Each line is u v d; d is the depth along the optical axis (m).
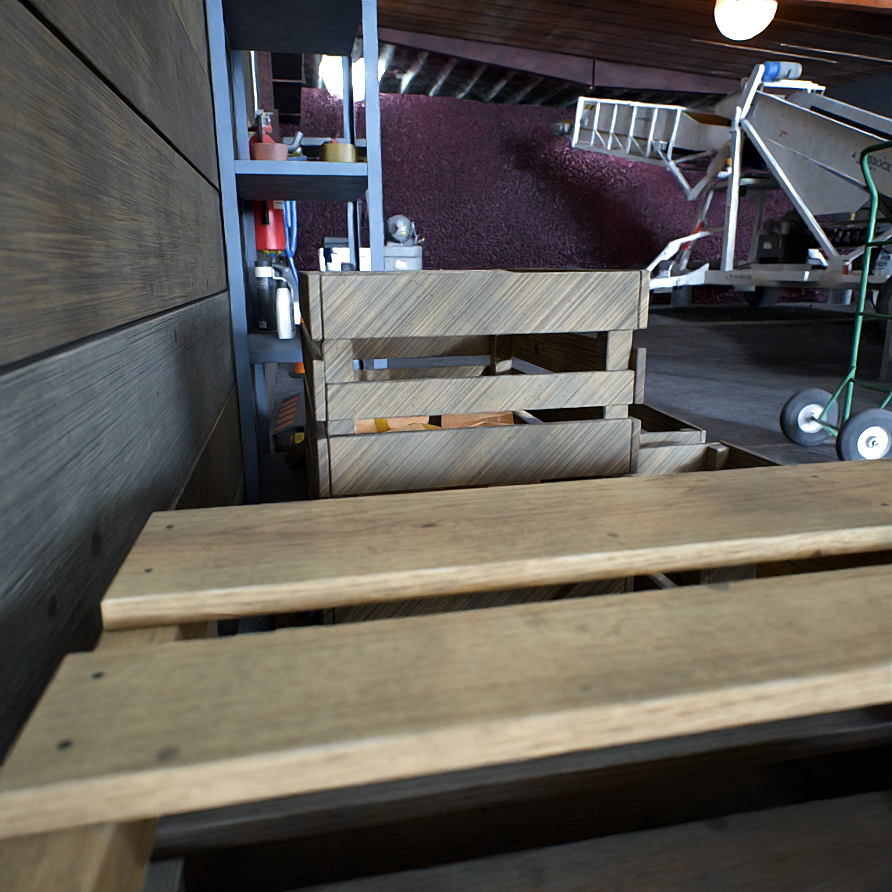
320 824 0.392
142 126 0.877
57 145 0.549
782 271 9.282
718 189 11.017
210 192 1.576
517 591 0.792
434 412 0.732
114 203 0.715
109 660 0.307
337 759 0.252
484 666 0.300
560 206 15.930
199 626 0.442
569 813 0.525
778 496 0.515
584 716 0.270
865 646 0.313
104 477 0.626
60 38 0.588
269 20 2.053
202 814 0.386
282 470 2.450
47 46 0.539
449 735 0.260
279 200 2.465
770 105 9.592
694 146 11.174
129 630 0.368
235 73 2.351
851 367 2.982
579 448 0.779
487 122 18.940
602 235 15.282
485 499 0.513
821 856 0.355
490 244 14.593
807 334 7.771
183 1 1.319
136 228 0.809
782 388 4.527
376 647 0.316
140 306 0.806
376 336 0.700
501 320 0.724
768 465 1.233
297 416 3.364
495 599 0.789
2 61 0.451
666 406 3.990
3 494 0.417
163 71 1.041
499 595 0.789
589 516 0.477
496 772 0.416
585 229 15.513
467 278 0.706
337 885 0.341
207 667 0.301
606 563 0.419
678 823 0.515
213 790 0.245
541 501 0.508
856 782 0.504
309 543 0.435
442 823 0.517
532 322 0.732
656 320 9.952
